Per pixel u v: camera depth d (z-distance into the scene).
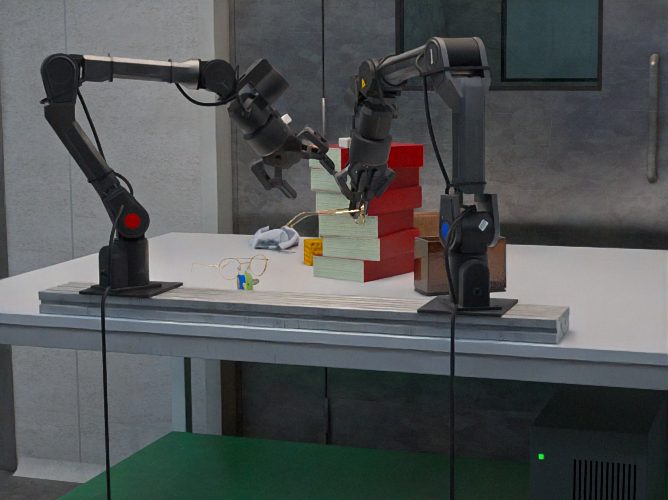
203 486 3.126
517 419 3.623
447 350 2.179
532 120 3.504
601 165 3.462
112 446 3.918
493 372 2.169
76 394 3.934
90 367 3.907
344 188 2.547
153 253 3.182
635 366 2.093
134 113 3.753
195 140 3.705
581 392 2.775
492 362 2.168
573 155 3.482
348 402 3.773
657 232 3.439
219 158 3.708
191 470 3.249
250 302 2.297
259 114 2.426
